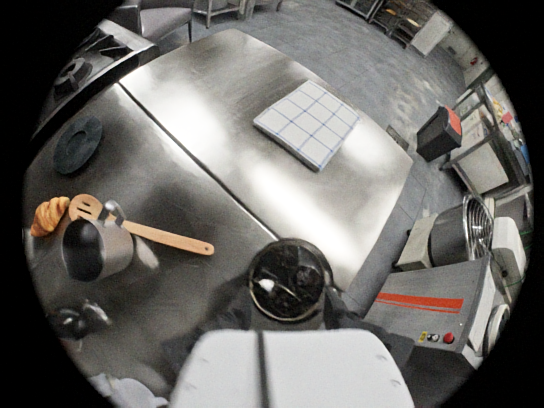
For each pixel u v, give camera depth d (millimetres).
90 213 292
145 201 327
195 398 54
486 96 1439
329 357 80
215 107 419
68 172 285
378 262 1325
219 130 403
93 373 195
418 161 1771
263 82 476
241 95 446
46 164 279
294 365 75
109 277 272
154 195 335
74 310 203
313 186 412
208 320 296
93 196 302
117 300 264
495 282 561
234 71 469
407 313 805
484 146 1311
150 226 318
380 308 1014
